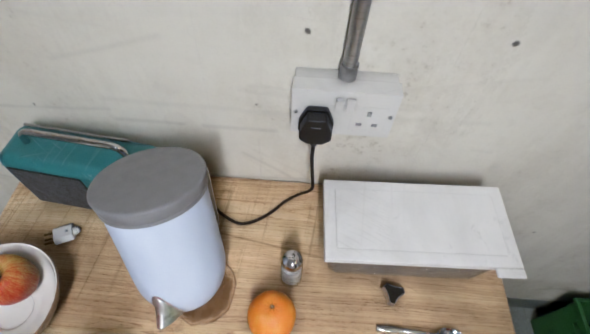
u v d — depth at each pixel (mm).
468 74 508
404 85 533
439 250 568
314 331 605
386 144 646
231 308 623
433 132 611
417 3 430
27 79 583
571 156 634
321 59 506
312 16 454
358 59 478
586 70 488
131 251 475
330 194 621
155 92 585
